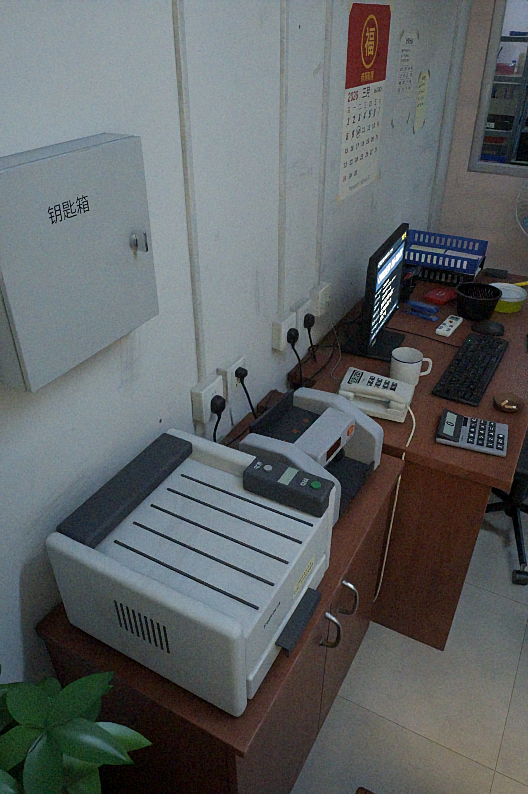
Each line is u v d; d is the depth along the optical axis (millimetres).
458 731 1620
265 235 1475
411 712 1670
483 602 1985
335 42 1532
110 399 1105
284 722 1158
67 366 875
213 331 1375
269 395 1713
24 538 996
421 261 2390
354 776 1526
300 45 1375
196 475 1134
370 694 1718
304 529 1013
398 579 1769
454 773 1526
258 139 1323
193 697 955
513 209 3008
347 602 1403
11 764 603
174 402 1307
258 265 1485
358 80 1727
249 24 1172
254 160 1332
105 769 1322
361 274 2241
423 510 1590
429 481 1532
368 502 1337
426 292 2331
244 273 1432
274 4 1232
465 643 1854
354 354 1907
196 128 1114
